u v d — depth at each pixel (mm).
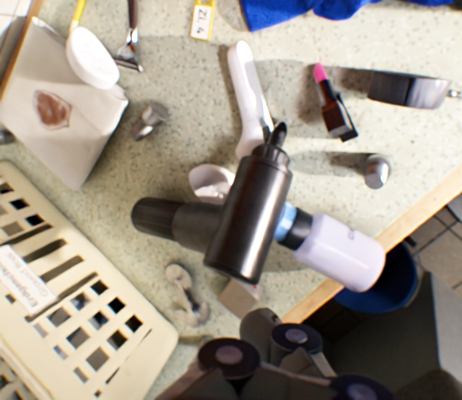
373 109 467
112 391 526
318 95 489
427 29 426
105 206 680
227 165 564
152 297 683
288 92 504
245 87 486
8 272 569
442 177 453
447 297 1237
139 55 583
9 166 736
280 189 447
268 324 141
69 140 648
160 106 577
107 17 592
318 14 456
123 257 690
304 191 525
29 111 672
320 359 125
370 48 453
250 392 87
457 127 435
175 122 584
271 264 571
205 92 552
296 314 575
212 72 541
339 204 509
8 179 710
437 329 1049
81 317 583
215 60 535
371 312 1171
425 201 468
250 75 496
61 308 670
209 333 648
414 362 1016
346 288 1264
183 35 547
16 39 685
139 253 672
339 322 1504
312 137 504
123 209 665
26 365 489
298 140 513
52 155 672
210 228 454
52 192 727
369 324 1399
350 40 460
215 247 432
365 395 84
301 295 562
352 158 490
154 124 569
